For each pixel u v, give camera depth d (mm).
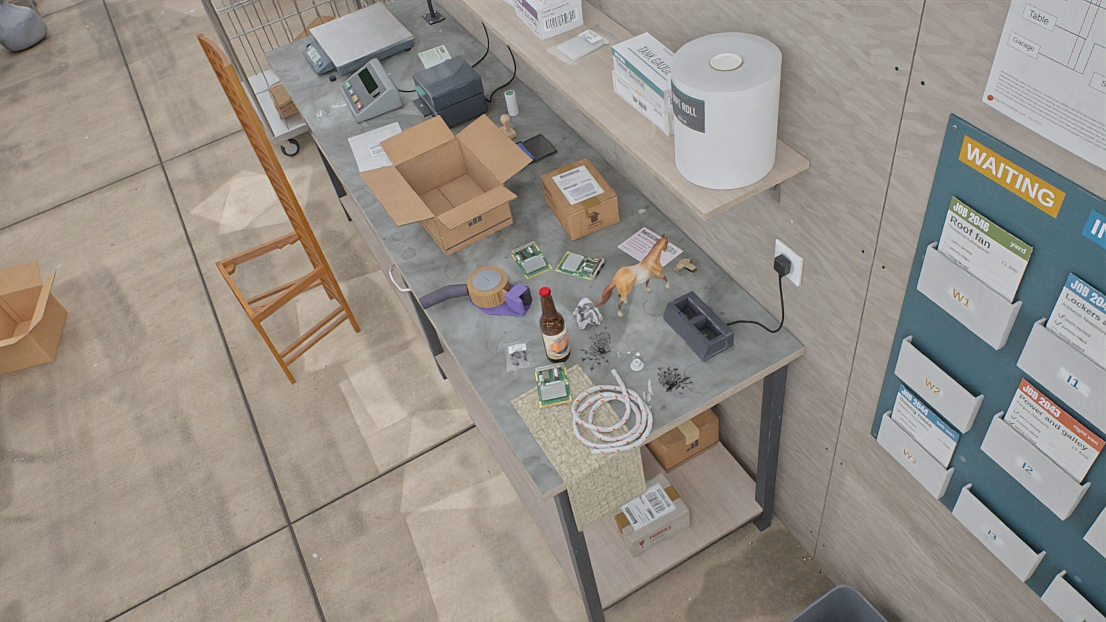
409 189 2342
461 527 2784
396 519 2842
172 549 2898
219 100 4929
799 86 1533
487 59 3042
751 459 2597
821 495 2257
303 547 2824
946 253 1364
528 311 2166
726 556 2576
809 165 1617
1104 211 1075
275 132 4292
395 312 3513
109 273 3986
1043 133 1107
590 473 1826
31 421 3412
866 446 1917
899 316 1568
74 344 3686
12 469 3254
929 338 1517
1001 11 1084
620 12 2027
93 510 3062
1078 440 1289
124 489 3105
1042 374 1280
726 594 2497
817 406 2043
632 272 2028
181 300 3774
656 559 2449
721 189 1589
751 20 1572
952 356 1482
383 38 3144
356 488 2962
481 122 2477
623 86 1809
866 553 2171
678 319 2010
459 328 2162
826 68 1443
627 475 1905
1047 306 1233
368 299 3592
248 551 2847
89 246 4156
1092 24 979
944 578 1873
